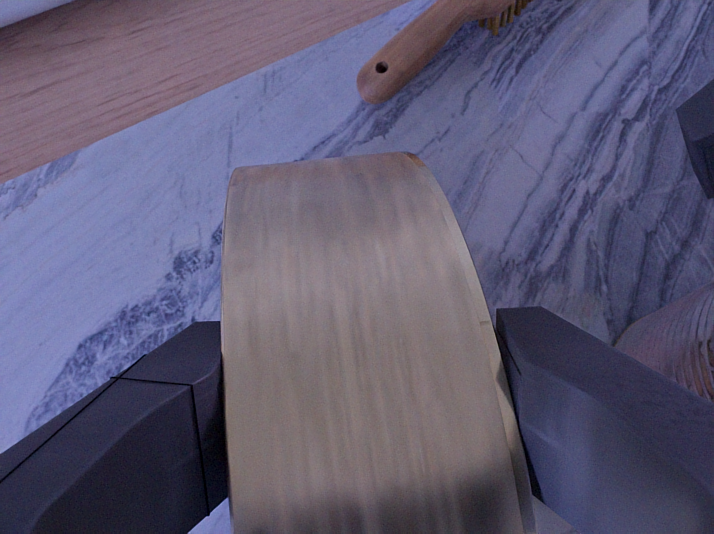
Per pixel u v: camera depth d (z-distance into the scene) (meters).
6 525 0.060
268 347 0.096
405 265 0.106
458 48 0.269
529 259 0.225
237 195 0.124
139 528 0.079
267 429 0.090
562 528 0.186
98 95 0.250
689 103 0.107
